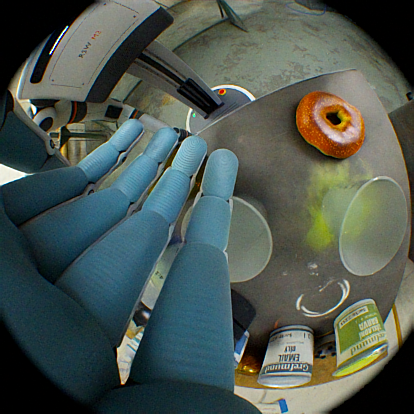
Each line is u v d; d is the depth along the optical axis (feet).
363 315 0.318
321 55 1.466
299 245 0.594
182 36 2.918
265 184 0.615
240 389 0.564
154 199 0.164
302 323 0.639
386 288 0.308
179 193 0.182
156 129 1.753
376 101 0.208
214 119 2.648
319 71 1.779
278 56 2.120
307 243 0.574
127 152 0.214
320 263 0.554
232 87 2.290
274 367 0.415
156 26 0.334
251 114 0.563
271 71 2.406
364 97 0.250
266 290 0.717
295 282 0.630
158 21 0.294
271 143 0.560
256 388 0.503
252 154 0.610
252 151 0.606
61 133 3.554
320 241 0.541
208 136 0.681
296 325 0.659
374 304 0.325
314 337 0.601
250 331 0.843
